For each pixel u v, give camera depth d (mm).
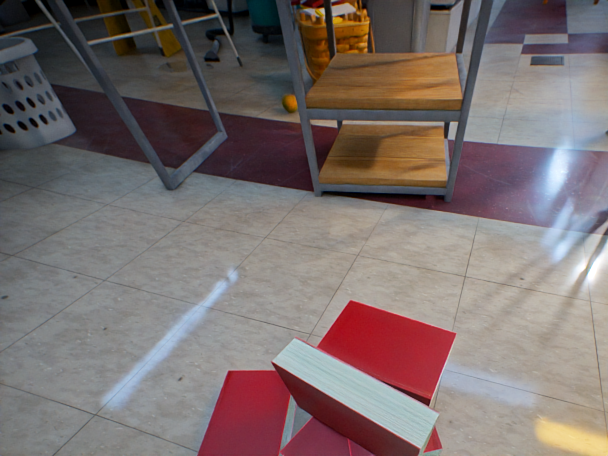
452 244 809
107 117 1407
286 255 794
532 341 609
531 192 968
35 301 702
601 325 630
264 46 2288
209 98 1168
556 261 759
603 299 675
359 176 920
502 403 528
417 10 1629
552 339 611
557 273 731
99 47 2180
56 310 685
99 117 1405
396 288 709
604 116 1319
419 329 460
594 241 804
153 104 1524
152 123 1376
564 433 494
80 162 1133
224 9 2941
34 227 881
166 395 550
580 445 482
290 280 734
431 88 789
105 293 717
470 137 1247
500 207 918
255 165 1127
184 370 582
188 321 659
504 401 530
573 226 849
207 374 576
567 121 1308
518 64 1858
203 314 671
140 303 696
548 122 1312
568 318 644
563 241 808
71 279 748
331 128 1339
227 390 503
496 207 919
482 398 535
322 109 778
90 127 1333
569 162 1084
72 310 684
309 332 634
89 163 1130
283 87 1706
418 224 870
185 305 689
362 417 291
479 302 677
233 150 1210
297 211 927
